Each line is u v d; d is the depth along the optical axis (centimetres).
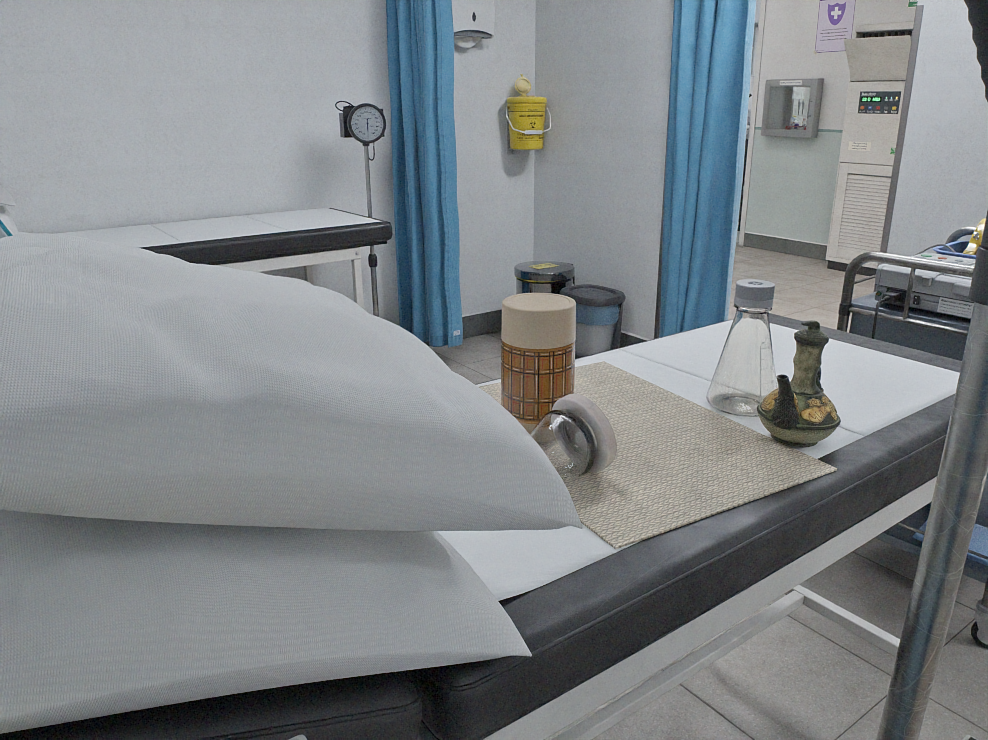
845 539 97.3
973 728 148.2
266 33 303.3
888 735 49.6
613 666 73.8
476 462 51.0
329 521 47.2
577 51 356.9
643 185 340.6
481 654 57.9
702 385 121.0
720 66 295.2
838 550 96.9
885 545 212.2
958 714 152.0
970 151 227.3
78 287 45.5
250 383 43.2
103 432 37.9
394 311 375.0
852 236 549.0
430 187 332.9
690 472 91.8
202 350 43.9
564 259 396.3
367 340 55.2
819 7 561.9
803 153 598.8
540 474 54.0
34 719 38.9
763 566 81.5
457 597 56.9
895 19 519.0
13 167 264.9
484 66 366.7
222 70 297.5
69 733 42.8
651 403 113.1
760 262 595.3
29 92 261.5
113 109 278.7
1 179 263.7
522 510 53.0
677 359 133.4
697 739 147.5
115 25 271.3
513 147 376.2
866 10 534.0
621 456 96.2
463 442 50.5
